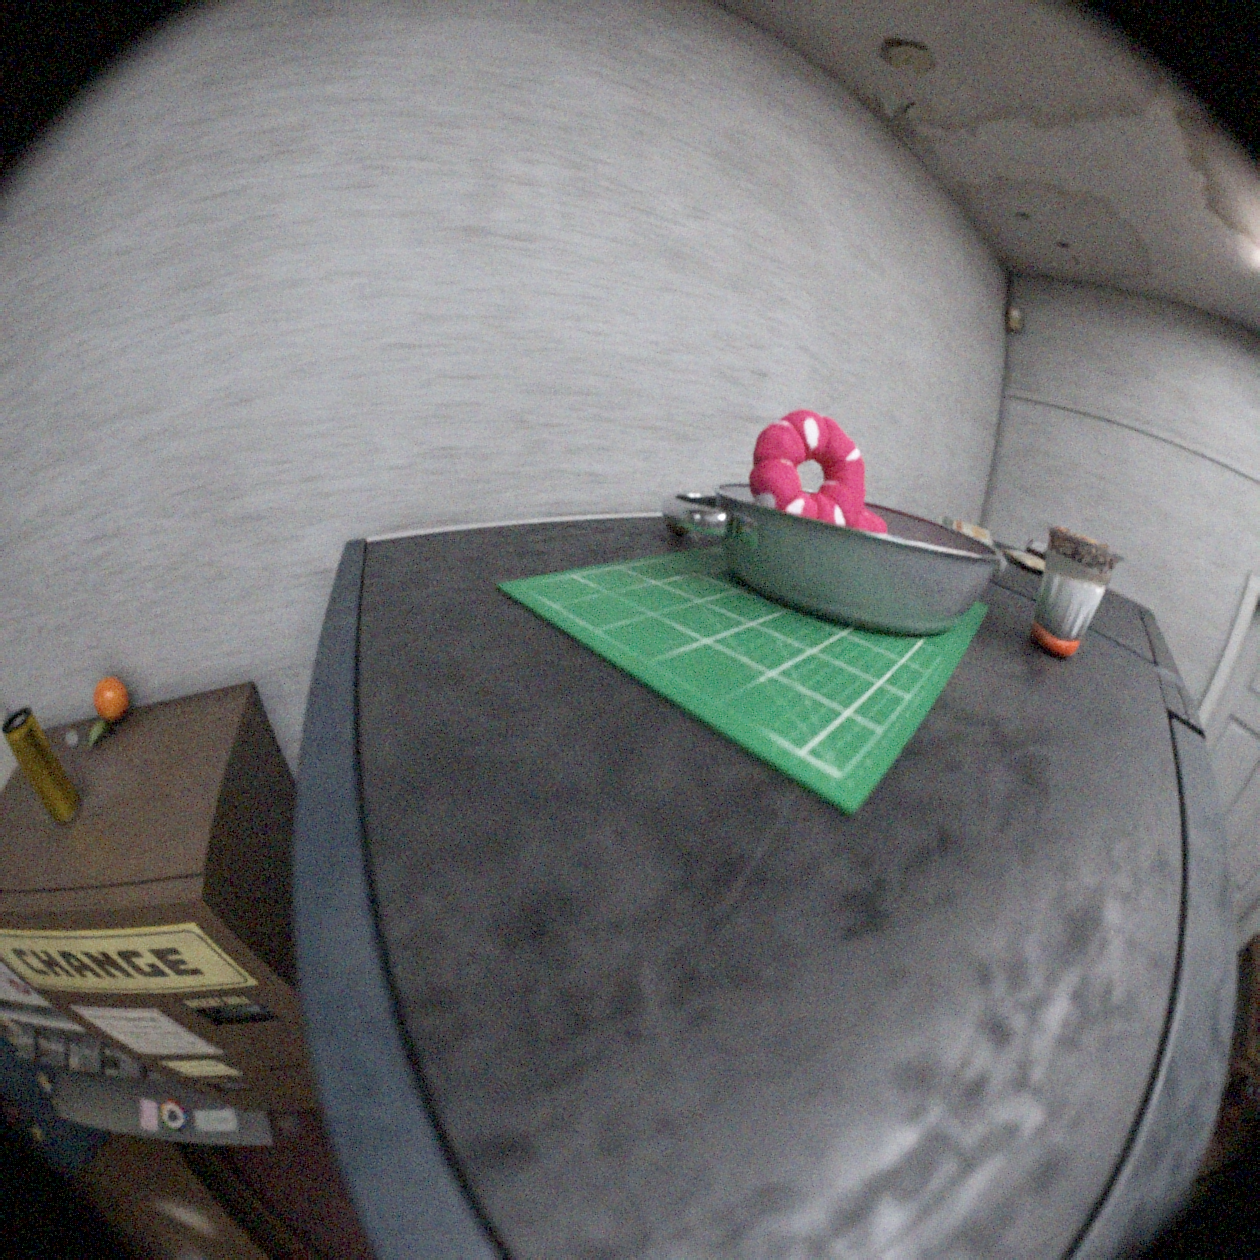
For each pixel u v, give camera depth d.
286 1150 0.546
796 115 0.451
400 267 0.388
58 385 0.164
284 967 0.316
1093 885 0.104
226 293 0.278
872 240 0.695
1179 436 0.676
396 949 0.096
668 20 0.243
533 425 0.588
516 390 0.552
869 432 0.962
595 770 0.174
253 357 0.344
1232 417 0.423
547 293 0.500
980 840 0.138
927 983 0.090
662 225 0.512
